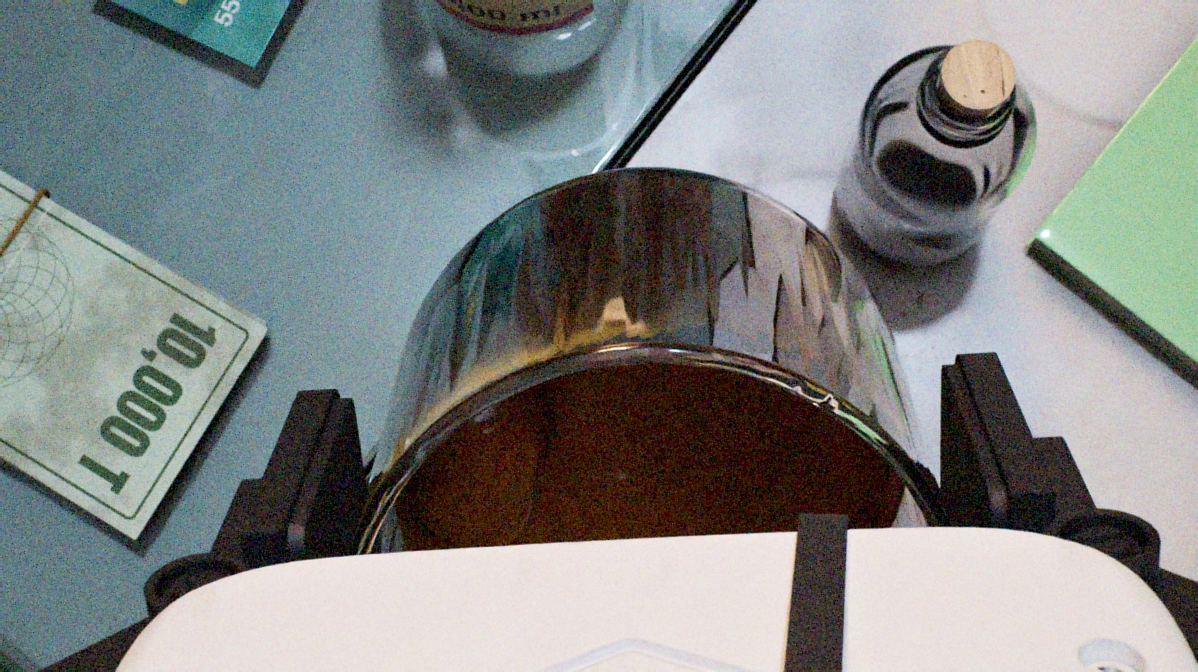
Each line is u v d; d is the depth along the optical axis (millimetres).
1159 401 443
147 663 159
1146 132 446
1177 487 439
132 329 454
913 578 160
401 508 264
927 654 150
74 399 451
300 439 222
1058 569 161
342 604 164
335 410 231
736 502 296
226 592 168
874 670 148
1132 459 441
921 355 448
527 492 260
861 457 283
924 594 158
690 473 295
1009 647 150
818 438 290
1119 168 444
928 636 152
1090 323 448
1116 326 448
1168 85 448
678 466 294
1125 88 460
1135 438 442
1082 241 441
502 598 162
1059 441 222
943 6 467
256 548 202
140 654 162
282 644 159
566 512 296
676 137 463
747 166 460
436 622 159
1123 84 460
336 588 166
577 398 289
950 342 449
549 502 295
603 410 290
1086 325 448
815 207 457
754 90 464
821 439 290
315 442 221
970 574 160
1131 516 194
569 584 163
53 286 458
